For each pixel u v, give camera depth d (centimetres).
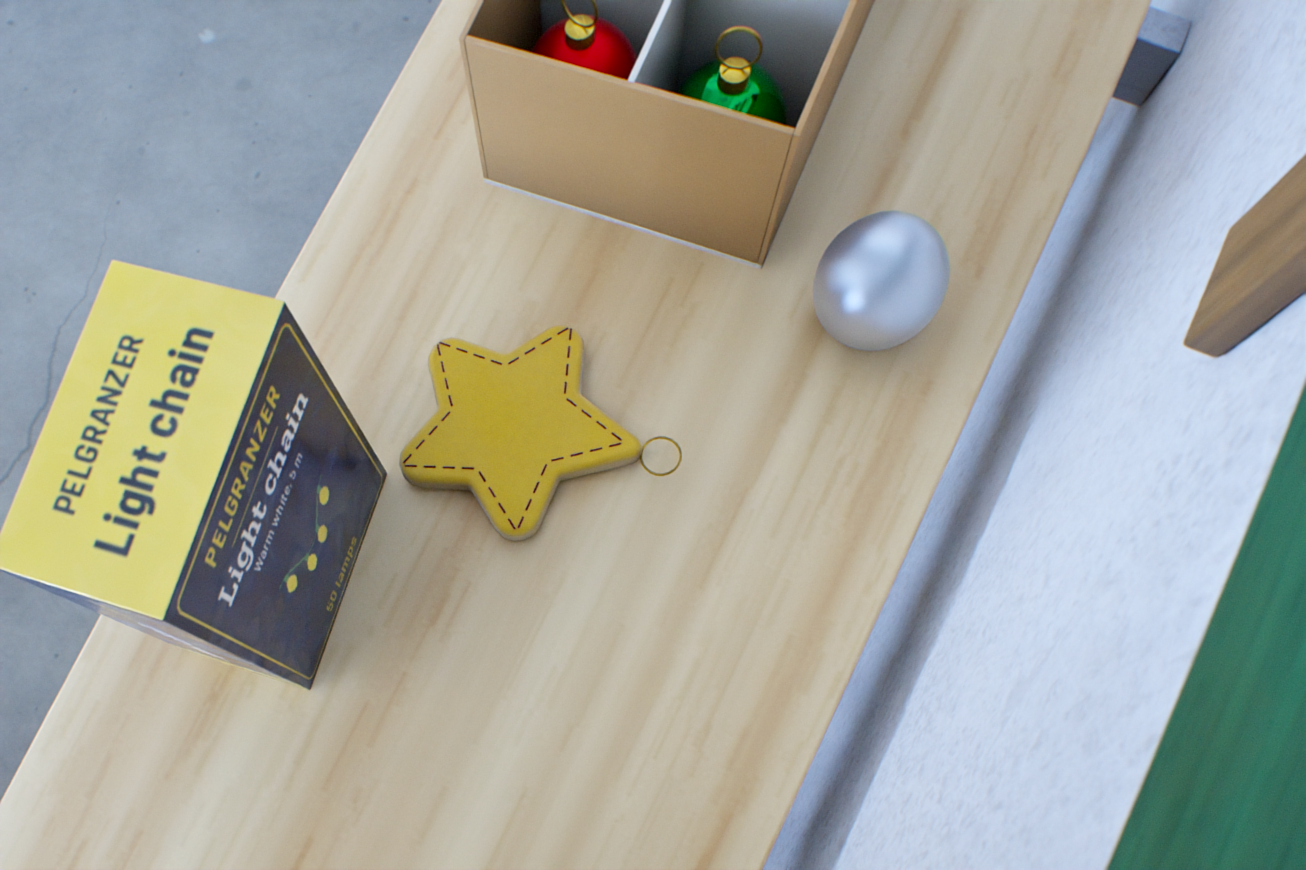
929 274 37.3
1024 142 43.4
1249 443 21.4
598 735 41.3
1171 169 38.5
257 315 29.6
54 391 99.7
